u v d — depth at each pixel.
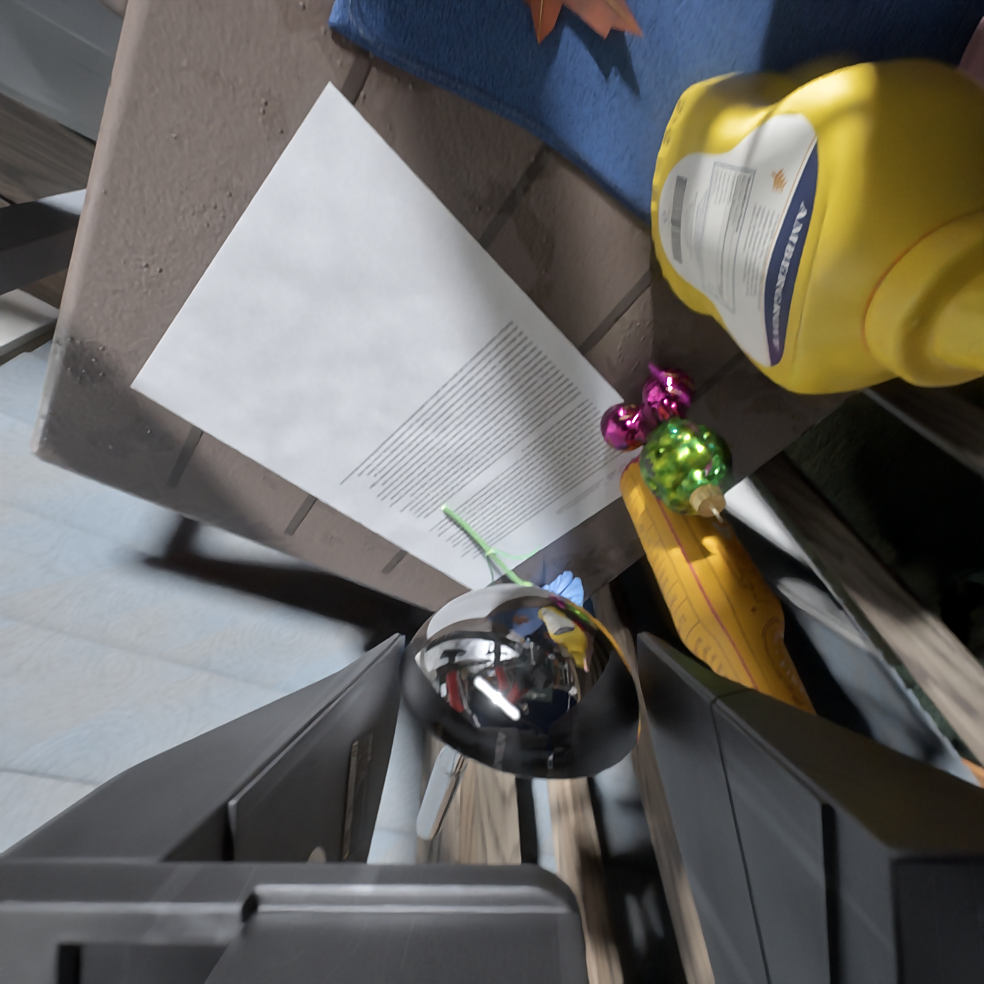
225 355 0.283
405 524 0.376
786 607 2.210
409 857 0.562
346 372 0.294
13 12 0.461
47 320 0.744
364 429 0.320
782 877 0.061
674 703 0.096
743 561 0.260
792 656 1.816
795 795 0.058
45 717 0.454
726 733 0.075
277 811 0.064
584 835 0.482
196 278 0.256
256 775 0.061
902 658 0.332
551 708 0.096
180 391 0.295
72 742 0.455
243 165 0.227
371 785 0.098
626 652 0.529
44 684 0.468
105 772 0.457
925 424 0.390
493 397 0.311
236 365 0.287
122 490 0.342
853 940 0.050
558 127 0.224
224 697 0.554
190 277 0.256
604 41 0.206
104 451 0.319
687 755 0.090
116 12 0.203
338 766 0.083
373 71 0.209
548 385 0.308
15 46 0.476
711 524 0.280
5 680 0.453
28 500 0.571
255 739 0.070
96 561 0.567
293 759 0.068
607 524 0.390
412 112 0.218
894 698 2.311
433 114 0.219
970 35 0.212
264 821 0.061
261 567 0.699
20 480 0.578
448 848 0.520
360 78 0.210
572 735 0.095
